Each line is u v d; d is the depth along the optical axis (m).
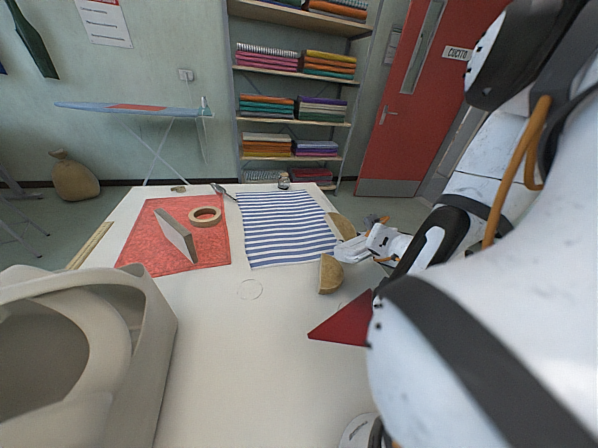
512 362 0.065
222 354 0.394
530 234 0.101
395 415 0.086
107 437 0.191
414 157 2.496
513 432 0.059
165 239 0.635
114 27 1.639
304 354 0.408
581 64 0.132
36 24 1.535
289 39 1.972
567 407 0.058
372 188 2.701
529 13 0.173
